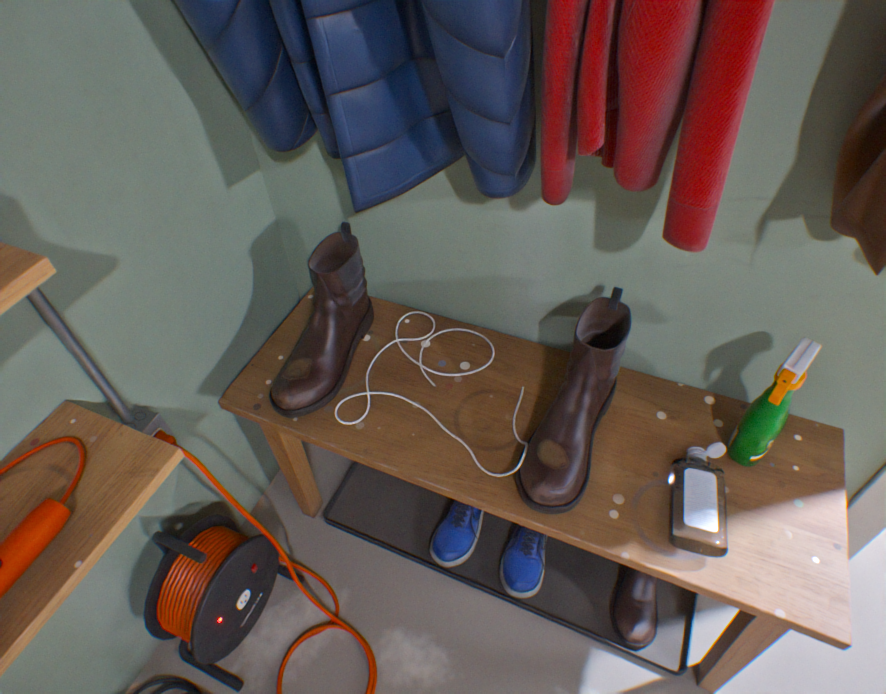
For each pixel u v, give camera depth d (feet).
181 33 2.840
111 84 2.579
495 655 3.775
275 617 4.015
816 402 3.068
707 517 2.588
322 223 3.728
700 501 2.646
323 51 2.081
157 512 3.575
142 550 3.541
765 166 2.364
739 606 2.508
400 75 2.318
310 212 3.704
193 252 3.286
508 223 3.109
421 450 3.082
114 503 2.380
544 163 2.223
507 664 3.736
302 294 4.368
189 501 3.831
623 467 2.944
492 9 1.709
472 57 1.863
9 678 2.923
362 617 3.982
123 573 3.445
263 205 3.739
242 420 4.142
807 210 2.415
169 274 3.166
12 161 2.290
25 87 2.266
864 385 2.877
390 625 3.937
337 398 3.348
